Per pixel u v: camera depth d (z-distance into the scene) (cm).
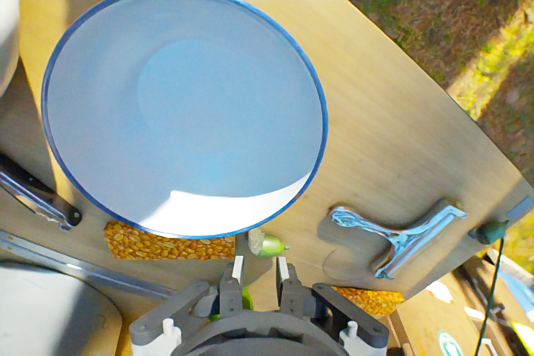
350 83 20.2
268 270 32.4
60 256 28.2
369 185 26.1
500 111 105.6
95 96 16.9
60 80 13.6
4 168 20.2
